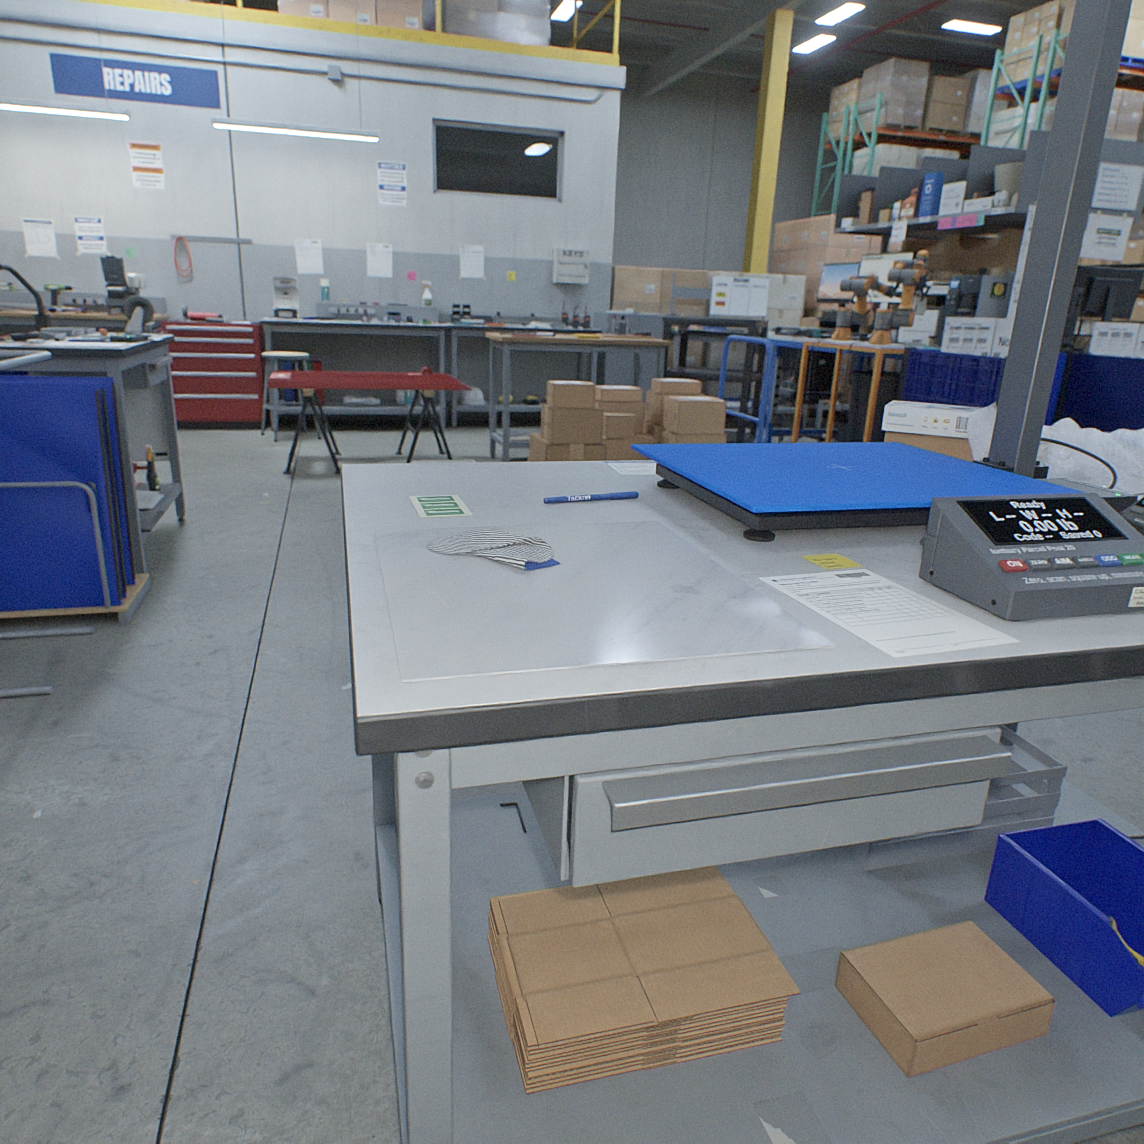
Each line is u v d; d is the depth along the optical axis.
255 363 6.811
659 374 5.816
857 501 1.005
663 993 1.069
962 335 4.872
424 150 7.202
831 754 0.726
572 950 1.135
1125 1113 1.047
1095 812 1.660
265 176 6.943
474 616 0.745
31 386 2.678
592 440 4.074
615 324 7.610
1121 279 5.384
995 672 0.709
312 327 6.732
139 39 6.432
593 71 7.340
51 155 6.510
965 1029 1.072
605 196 7.725
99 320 6.316
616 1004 1.050
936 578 0.871
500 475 1.354
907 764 0.715
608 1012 1.038
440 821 0.642
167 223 6.859
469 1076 1.043
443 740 0.587
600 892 1.249
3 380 2.717
